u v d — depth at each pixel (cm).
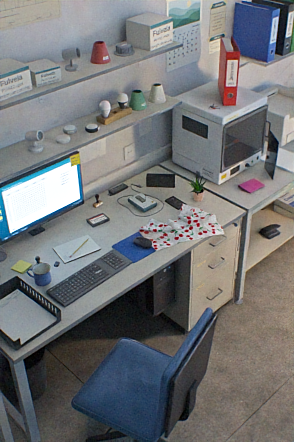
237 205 330.7
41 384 307.0
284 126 374.7
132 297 334.8
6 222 279.7
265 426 296.3
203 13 340.4
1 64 248.3
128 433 243.4
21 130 282.7
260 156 365.0
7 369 313.1
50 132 291.7
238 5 354.6
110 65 276.6
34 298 266.5
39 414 303.3
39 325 252.3
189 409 247.8
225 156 355.6
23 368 249.6
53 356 335.6
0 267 285.8
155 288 314.0
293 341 343.5
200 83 366.3
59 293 266.8
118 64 277.6
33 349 242.8
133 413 248.8
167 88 345.9
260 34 352.3
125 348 279.2
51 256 292.5
